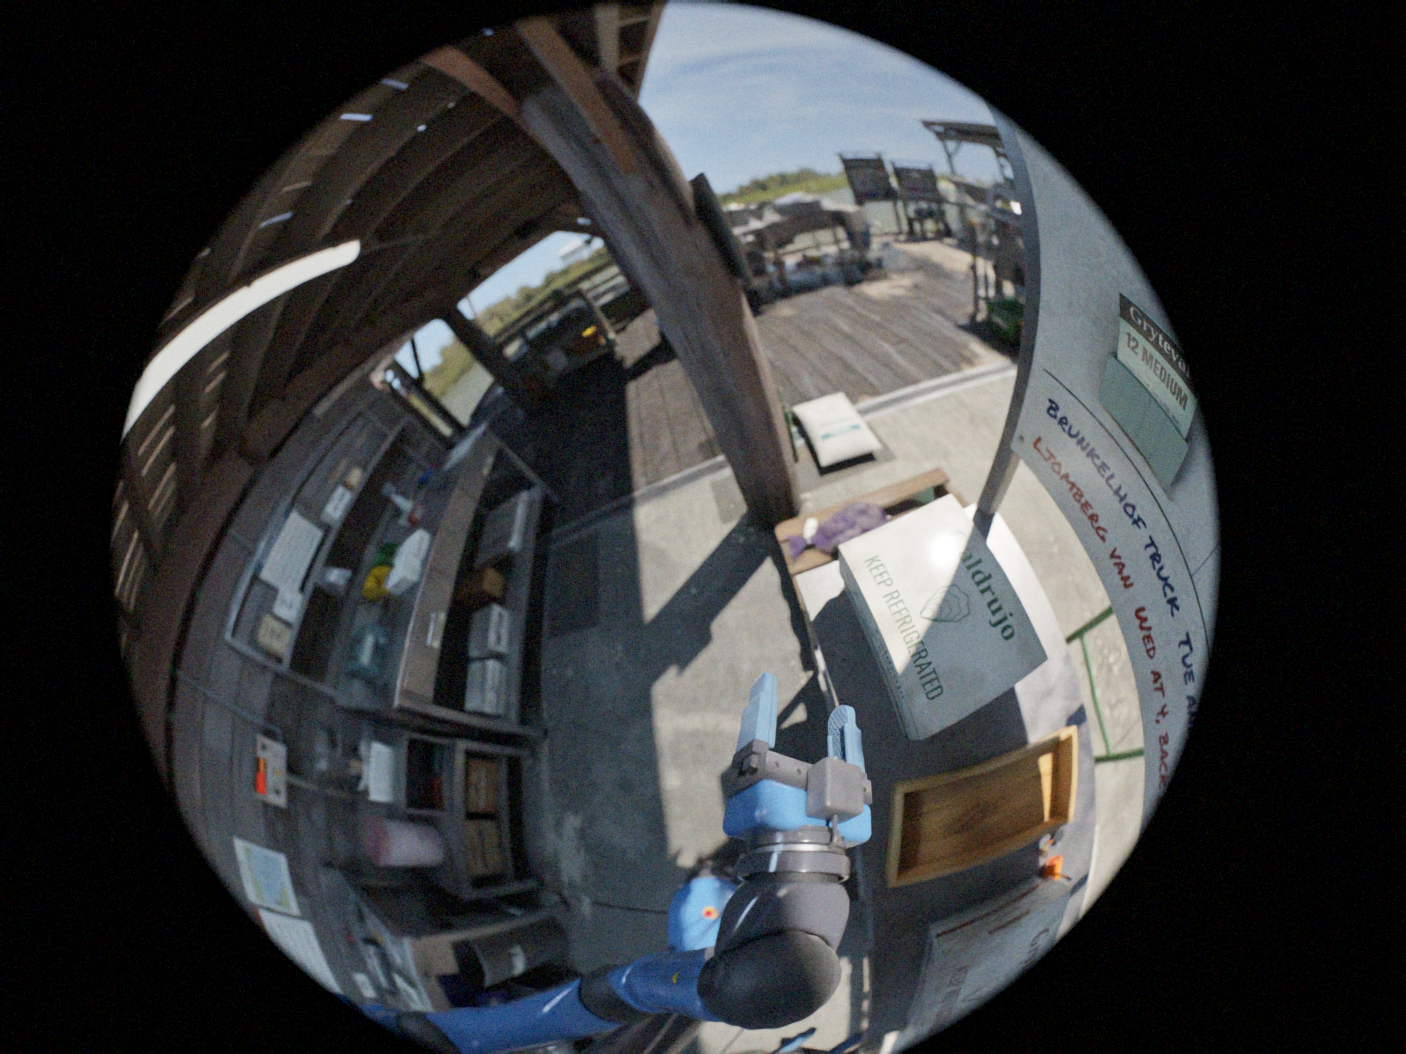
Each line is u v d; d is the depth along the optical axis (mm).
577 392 3757
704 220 586
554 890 1042
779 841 136
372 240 707
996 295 1464
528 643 1960
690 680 1412
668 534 1903
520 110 237
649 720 1390
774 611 1406
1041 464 235
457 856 836
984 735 280
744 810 159
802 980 51
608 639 1716
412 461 2003
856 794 144
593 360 4226
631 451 2505
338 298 899
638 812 1170
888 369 1798
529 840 1249
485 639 1599
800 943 77
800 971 57
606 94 223
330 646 1115
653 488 2177
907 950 131
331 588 1044
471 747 1214
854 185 2597
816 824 143
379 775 837
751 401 1012
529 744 1574
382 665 1056
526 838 1261
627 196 491
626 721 1432
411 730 1382
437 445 2281
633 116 297
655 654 1554
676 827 1076
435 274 2048
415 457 1958
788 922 92
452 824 934
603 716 1493
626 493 2262
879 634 346
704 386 997
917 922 161
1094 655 524
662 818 1119
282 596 815
